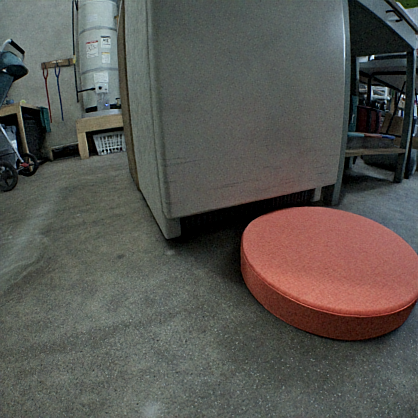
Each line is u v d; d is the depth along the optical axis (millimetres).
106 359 262
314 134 526
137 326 323
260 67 399
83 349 272
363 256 360
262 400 209
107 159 2019
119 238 593
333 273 329
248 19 348
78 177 1372
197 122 391
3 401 166
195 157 415
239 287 405
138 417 190
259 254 399
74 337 291
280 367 249
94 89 2101
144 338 302
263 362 259
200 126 396
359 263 343
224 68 371
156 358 270
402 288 270
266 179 508
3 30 1689
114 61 2140
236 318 337
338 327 264
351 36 762
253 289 374
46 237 601
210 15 320
